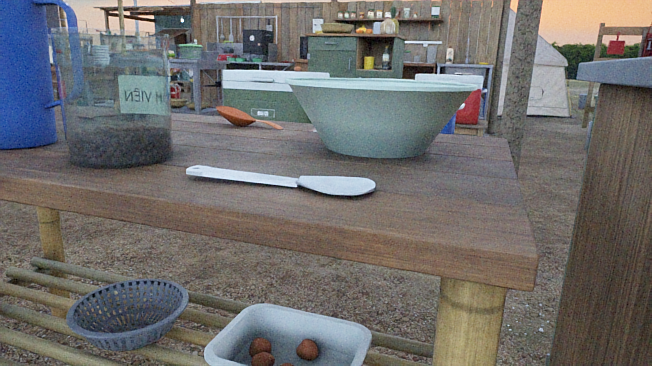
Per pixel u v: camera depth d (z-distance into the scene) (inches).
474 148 29.37
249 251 78.49
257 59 242.23
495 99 229.08
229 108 37.32
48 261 49.68
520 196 18.36
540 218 101.13
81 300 36.16
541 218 101.52
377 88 21.68
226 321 39.41
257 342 33.80
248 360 33.89
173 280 67.22
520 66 76.11
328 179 19.23
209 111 192.29
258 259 75.40
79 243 79.50
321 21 246.17
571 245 32.99
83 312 35.82
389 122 23.33
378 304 62.33
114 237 82.69
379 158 25.12
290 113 102.38
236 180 19.40
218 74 273.52
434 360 15.81
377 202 16.90
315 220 14.73
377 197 17.56
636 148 21.86
